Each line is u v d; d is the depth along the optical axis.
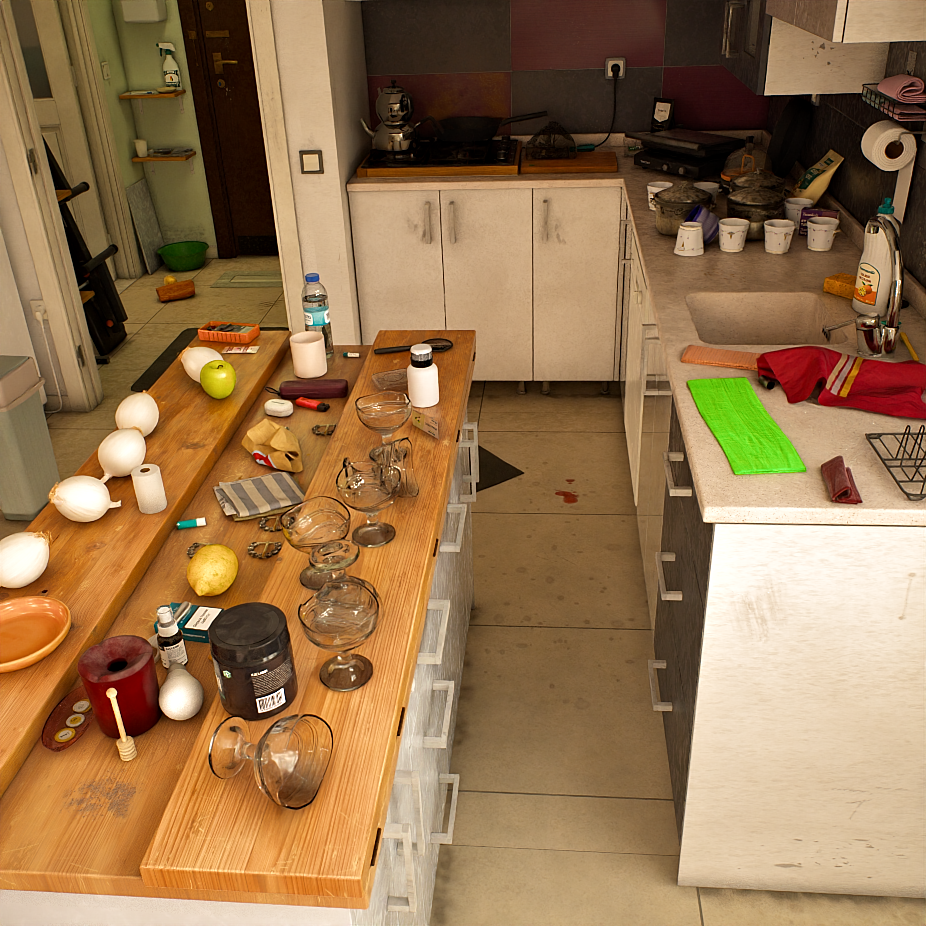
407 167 3.659
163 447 1.920
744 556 1.571
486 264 3.739
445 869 2.024
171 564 1.621
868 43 2.505
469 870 2.020
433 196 3.630
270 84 3.368
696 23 3.798
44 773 1.222
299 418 2.092
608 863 2.021
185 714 1.273
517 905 1.943
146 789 1.192
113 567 1.557
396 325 3.895
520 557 3.014
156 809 1.164
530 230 3.659
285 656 1.225
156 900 1.123
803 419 1.786
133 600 1.536
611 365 3.896
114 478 1.816
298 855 1.055
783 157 3.430
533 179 3.560
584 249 3.676
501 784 2.219
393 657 1.337
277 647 1.207
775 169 3.472
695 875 1.948
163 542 1.670
